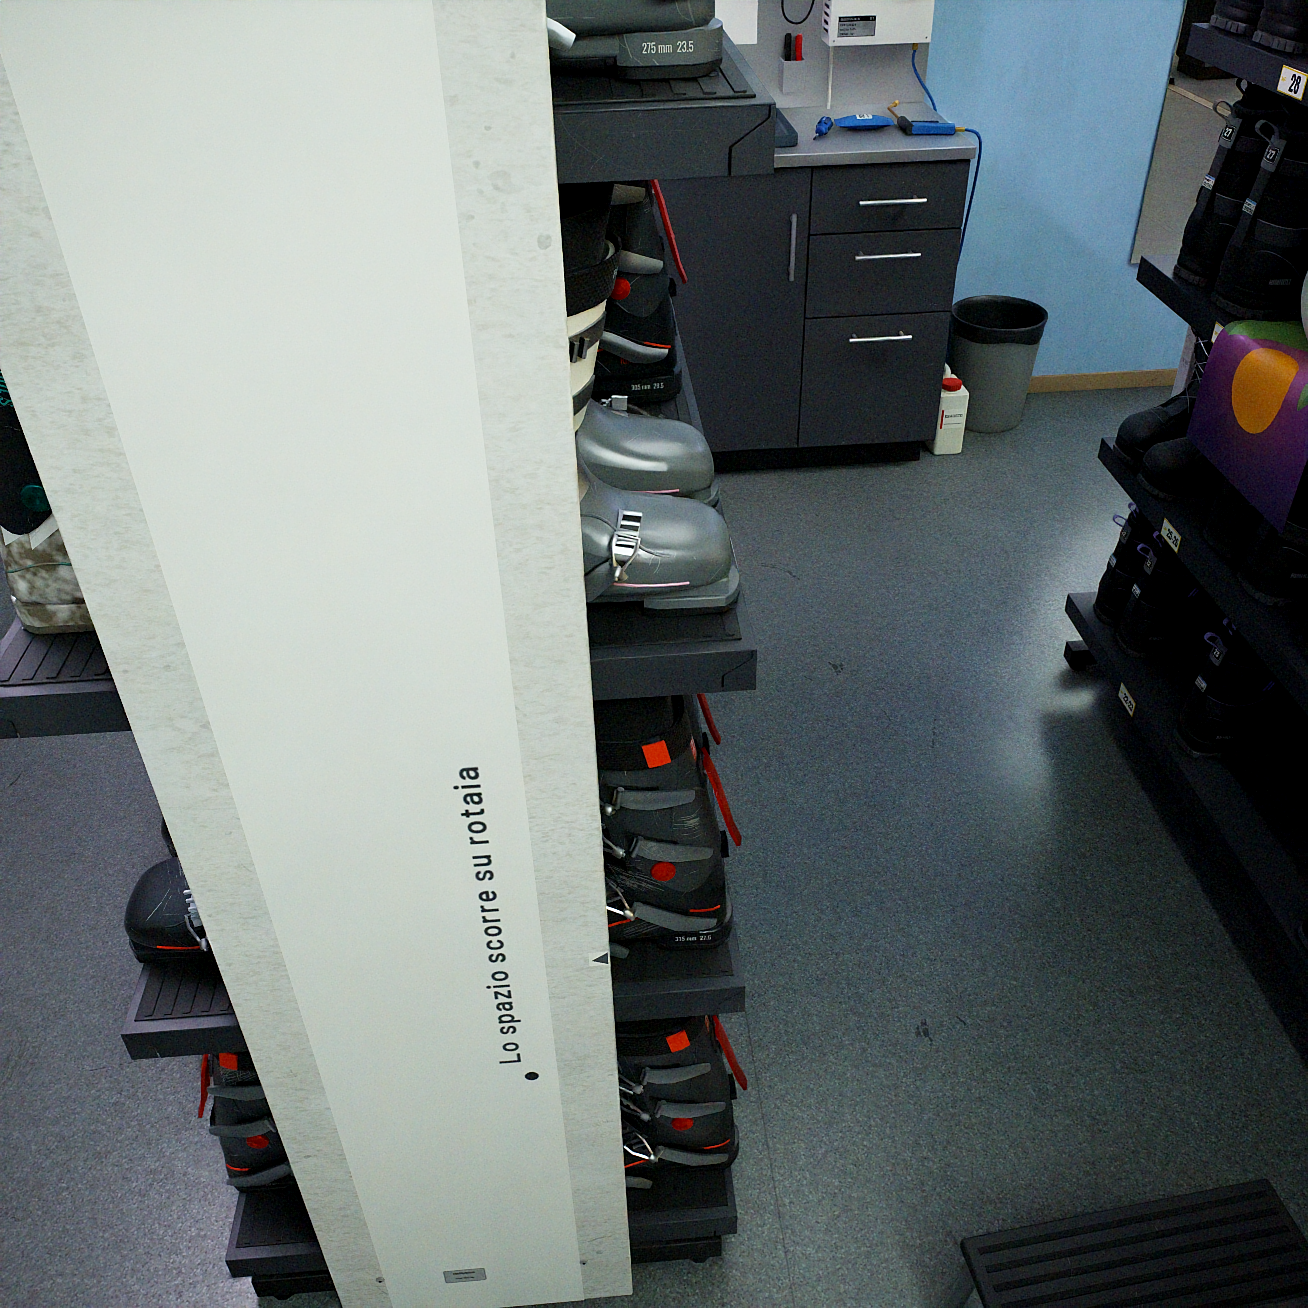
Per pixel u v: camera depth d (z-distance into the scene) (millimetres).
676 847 1208
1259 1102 1842
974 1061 1911
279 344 807
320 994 1201
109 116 717
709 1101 1519
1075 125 3447
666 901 1274
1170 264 2155
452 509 891
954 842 2299
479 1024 1248
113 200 745
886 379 3323
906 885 2214
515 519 900
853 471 3513
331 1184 1401
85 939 2154
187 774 1021
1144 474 2216
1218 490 2039
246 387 823
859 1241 1683
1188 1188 1734
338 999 1207
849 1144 1801
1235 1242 1419
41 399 817
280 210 756
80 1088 1908
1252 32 1865
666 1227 1595
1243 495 1869
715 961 1336
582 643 972
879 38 3151
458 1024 1245
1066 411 3804
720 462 3512
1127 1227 1438
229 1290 1648
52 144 724
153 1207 1746
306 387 826
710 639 1051
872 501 3368
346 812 1060
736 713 2627
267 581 915
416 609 940
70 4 682
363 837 1079
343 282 786
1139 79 3386
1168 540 2159
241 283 781
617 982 1316
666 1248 1627
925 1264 1655
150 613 924
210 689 970
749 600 2982
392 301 796
